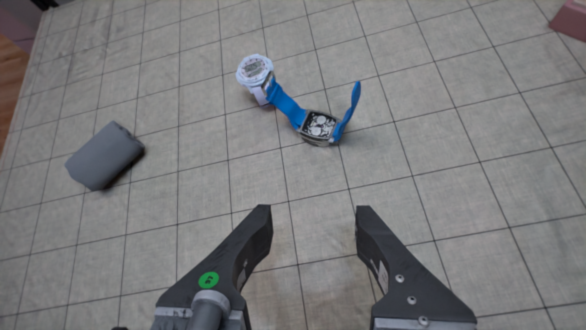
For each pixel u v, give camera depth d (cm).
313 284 31.0
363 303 29.3
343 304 29.7
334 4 45.5
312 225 33.3
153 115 44.6
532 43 36.2
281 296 31.2
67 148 45.7
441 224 30.6
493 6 39.4
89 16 57.8
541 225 28.7
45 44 57.3
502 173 31.2
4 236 41.7
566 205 28.9
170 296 14.2
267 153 38.0
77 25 57.5
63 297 36.3
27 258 39.5
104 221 39.2
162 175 40.1
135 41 52.0
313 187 35.0
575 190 29.2
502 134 32.8
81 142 45.5
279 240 33.5
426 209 31.5
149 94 46.4
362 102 38.0
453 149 33.3
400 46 40.0
